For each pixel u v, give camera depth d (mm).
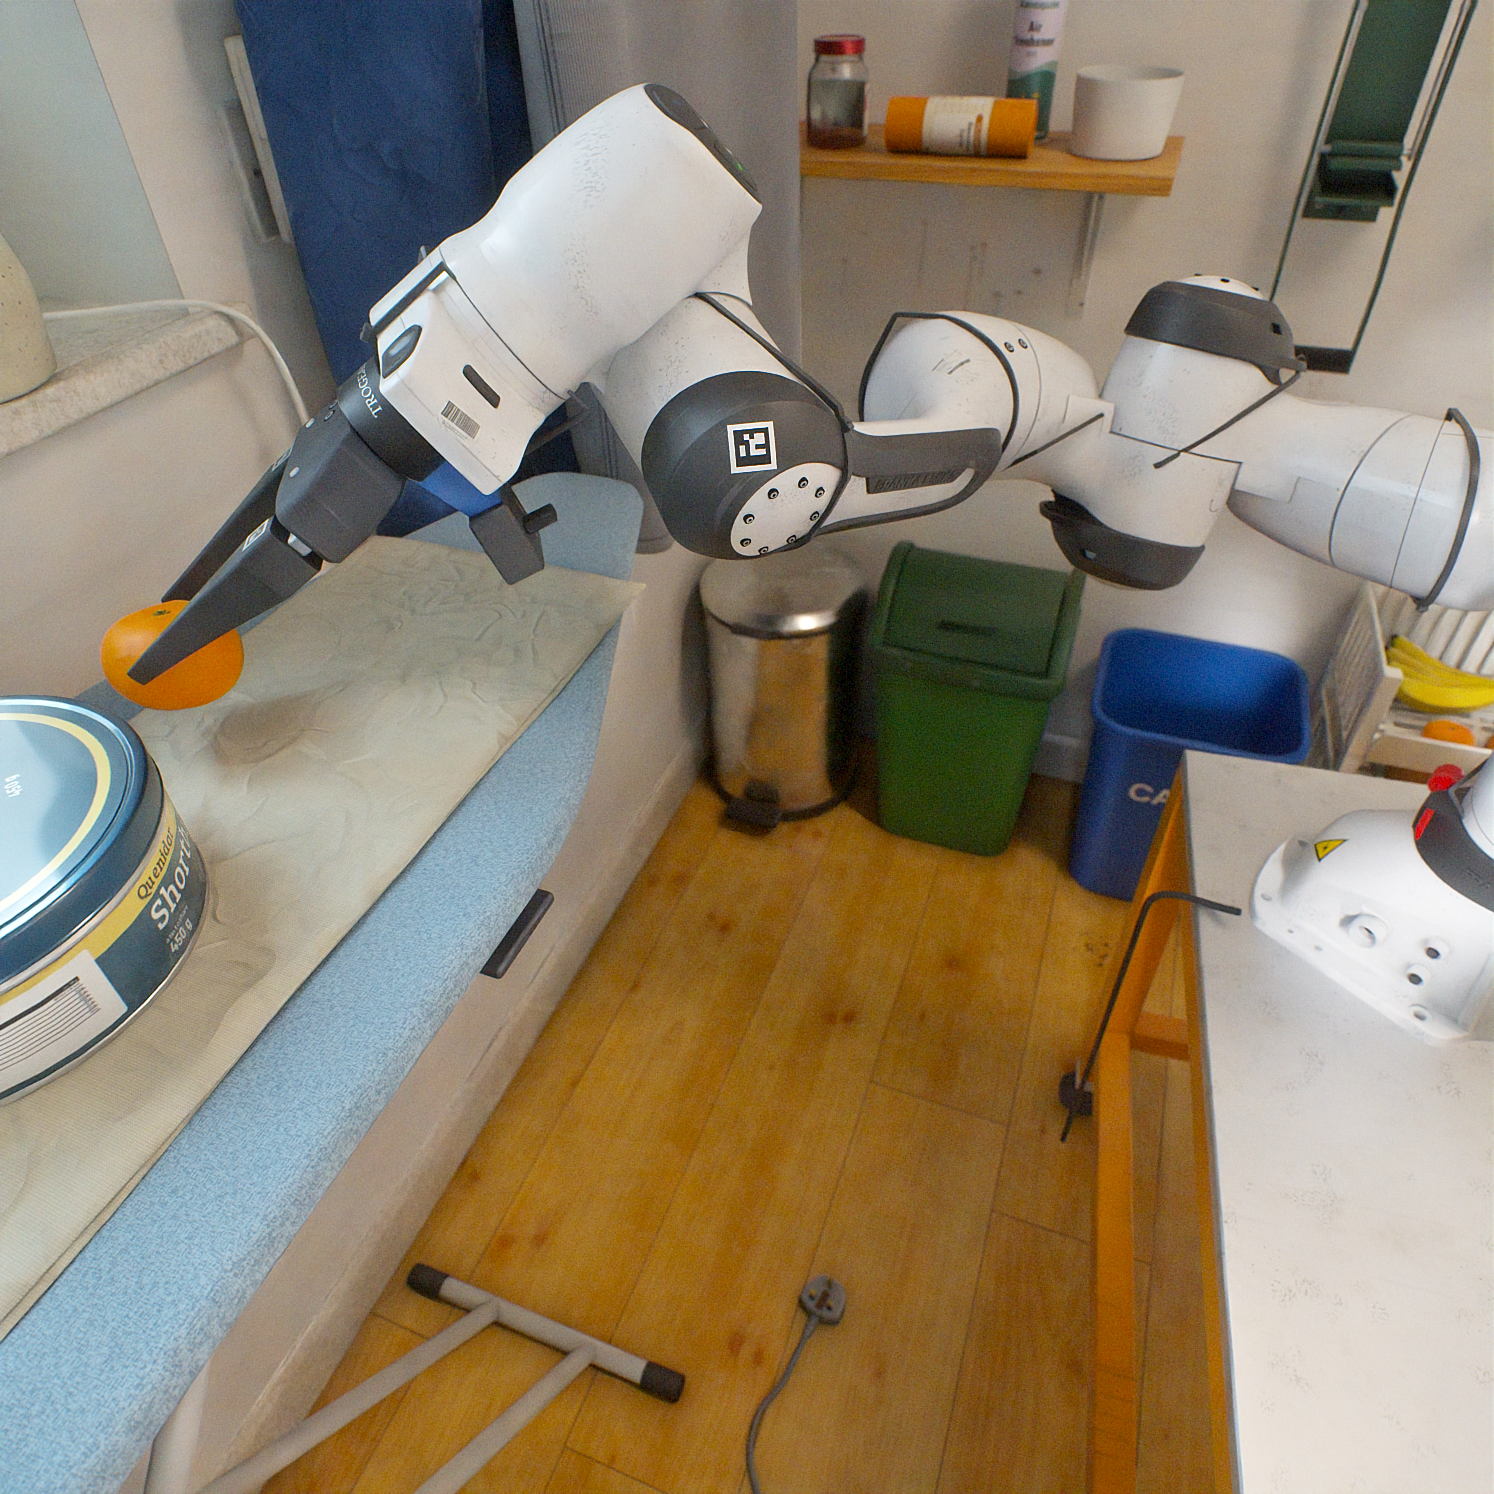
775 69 931
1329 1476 541
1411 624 1473
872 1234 1250
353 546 485
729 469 478
